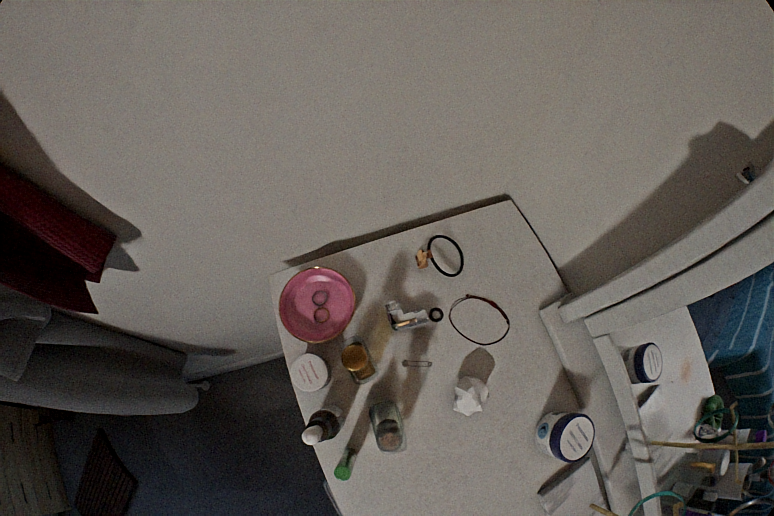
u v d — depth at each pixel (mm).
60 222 108
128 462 655
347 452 230
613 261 255
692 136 109
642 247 206
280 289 334
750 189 51
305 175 253
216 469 740
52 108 62
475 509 206
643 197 189
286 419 876
